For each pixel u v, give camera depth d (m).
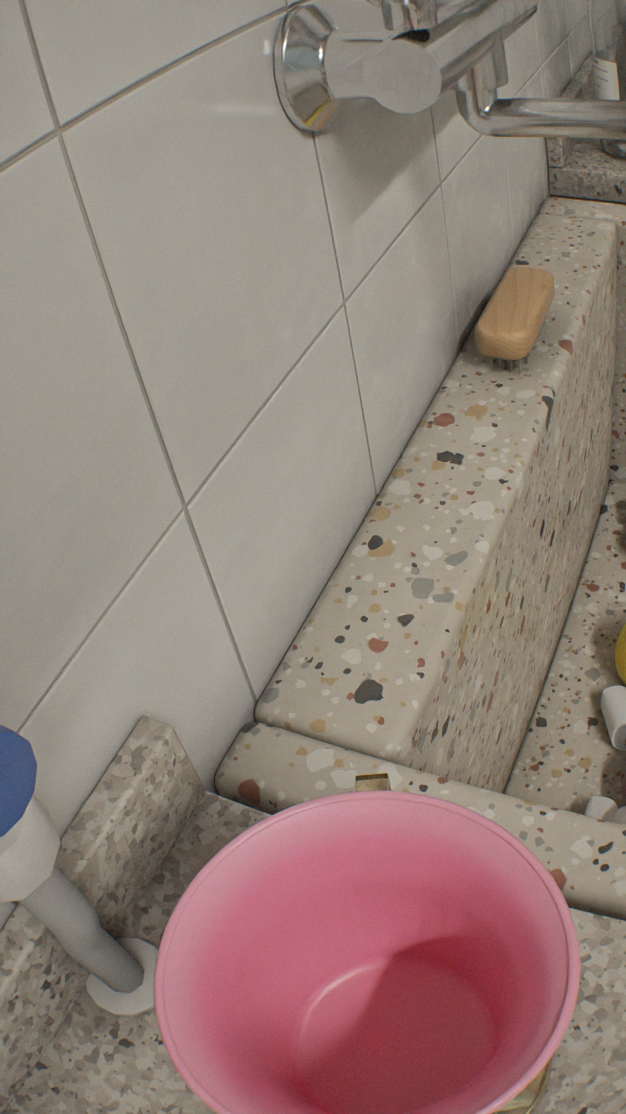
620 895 0.307
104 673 0.306
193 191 0.296
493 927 0.187
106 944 0.269
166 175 0.281
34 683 0.272
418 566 0.453
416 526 0.474
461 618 0.431
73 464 0.271
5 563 0.251
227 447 0.351
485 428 0.523
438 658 0.413
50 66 0.220
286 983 0.217
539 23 0.672
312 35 0.321
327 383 0.422
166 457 0.318
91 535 0.286
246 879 0.192
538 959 0.165
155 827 0.324
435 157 0.496
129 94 0.254
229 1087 0.153
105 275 0.267
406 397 0.520
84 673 0.296
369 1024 0.224
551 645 0.733
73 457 0.270
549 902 0.168
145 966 0.298
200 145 0.293
